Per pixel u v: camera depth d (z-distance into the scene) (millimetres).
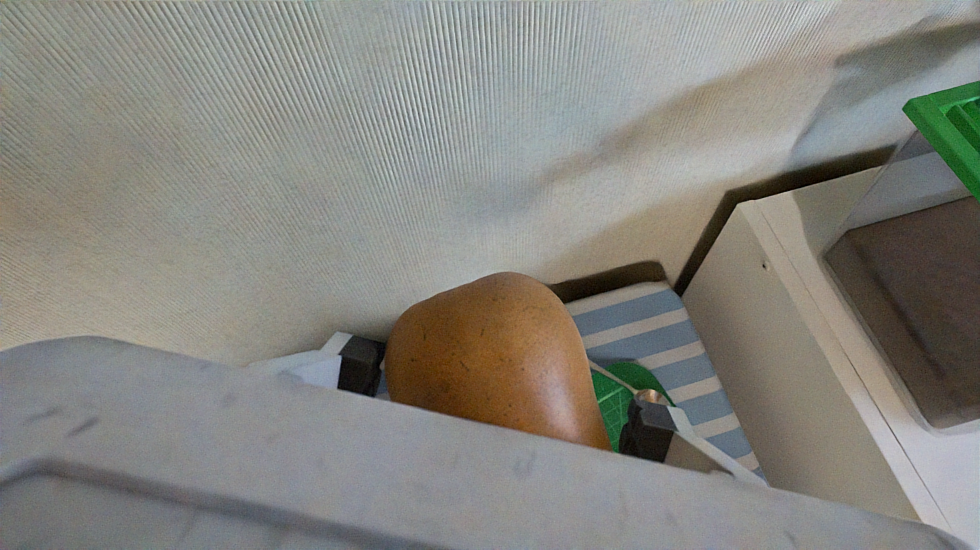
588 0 254
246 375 116
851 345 368
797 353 396
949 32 347
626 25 272
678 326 464
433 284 446
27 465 84
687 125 356
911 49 352
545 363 145
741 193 456
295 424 104
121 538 76
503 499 96
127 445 90
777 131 391
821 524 108
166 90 235
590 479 106
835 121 400
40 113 229
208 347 434
